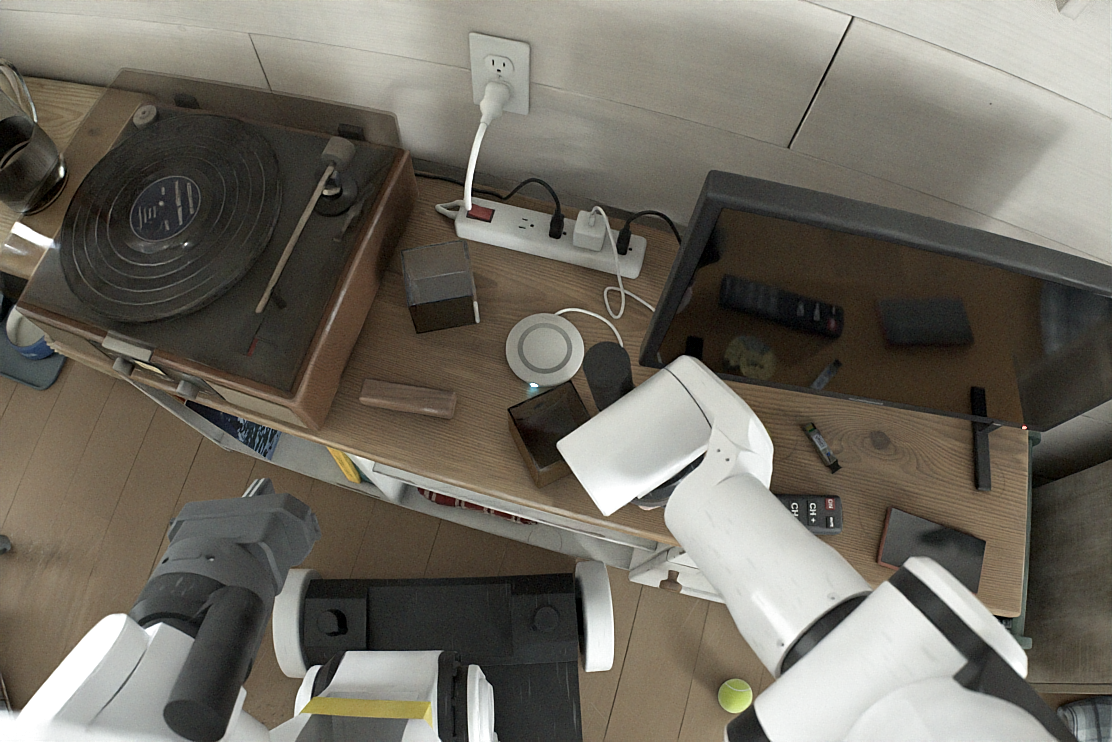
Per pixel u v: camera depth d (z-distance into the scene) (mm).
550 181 921
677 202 888
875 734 221
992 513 783
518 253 891
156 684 310
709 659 1252
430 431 791
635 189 888
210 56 835
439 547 1313
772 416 821
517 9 664
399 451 779
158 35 812
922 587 263
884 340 625
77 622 1187
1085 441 1148
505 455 785
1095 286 476
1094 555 1012
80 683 282
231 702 310
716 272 568
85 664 289
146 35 816
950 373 664
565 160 872
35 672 1133
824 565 338
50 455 1321
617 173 868
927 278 517
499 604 1097
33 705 290
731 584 364
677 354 731
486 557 1311
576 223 835
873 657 258
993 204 708
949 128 636
